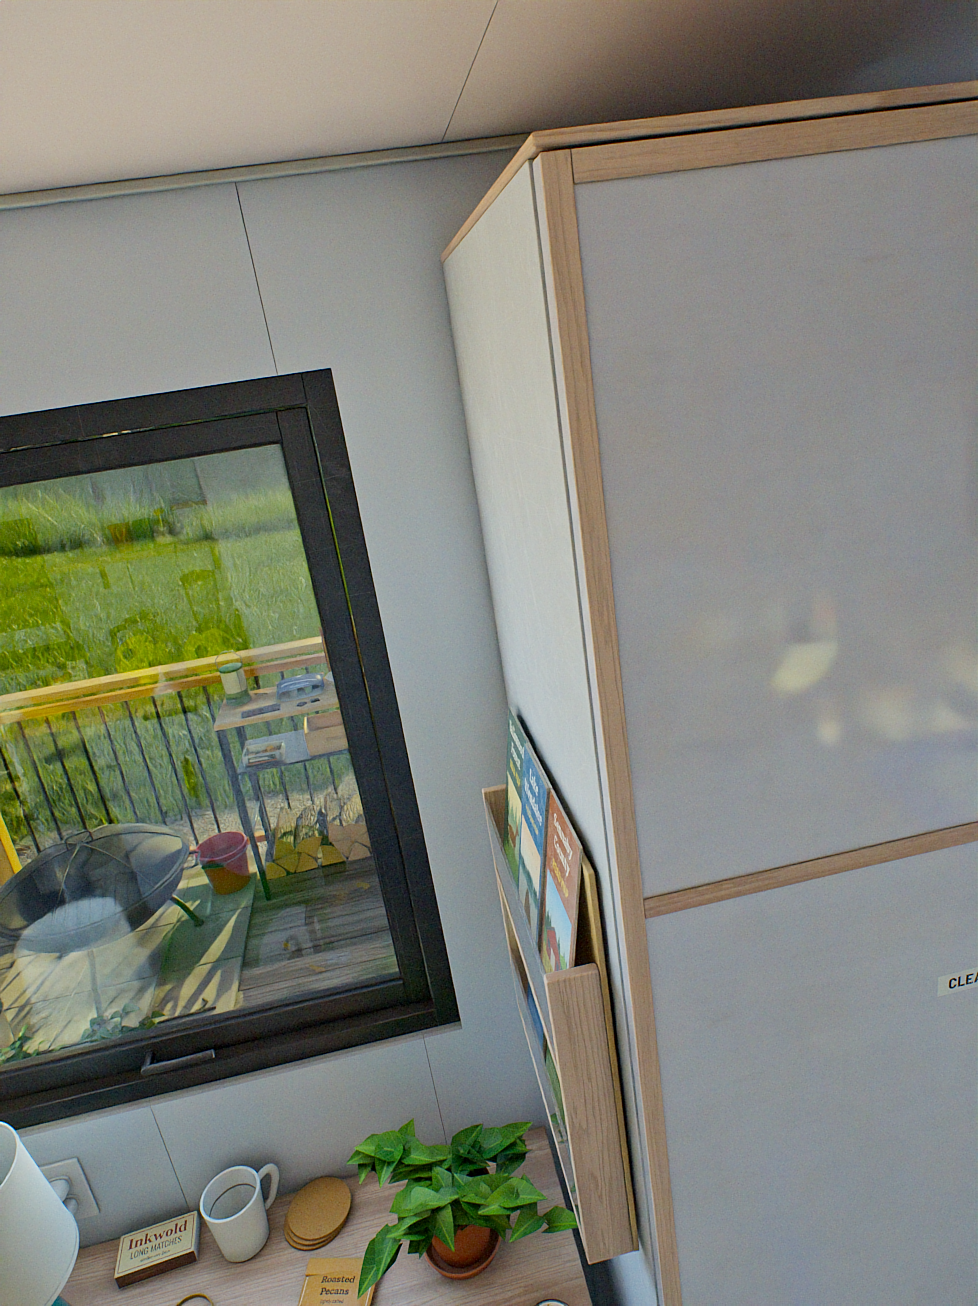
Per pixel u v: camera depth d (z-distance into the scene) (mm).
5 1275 930
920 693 616
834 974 690
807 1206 776
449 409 957
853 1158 766
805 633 584
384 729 1085
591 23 601
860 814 642
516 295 572
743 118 469
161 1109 1194
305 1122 1246
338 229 879
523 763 894
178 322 880
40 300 852
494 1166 1271
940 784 647
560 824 751
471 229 691
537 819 832
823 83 852
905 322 525
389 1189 1260
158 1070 1171
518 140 871
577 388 500
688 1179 737
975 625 606
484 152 880
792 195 489
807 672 594
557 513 576
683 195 479
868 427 543
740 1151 737
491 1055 1267
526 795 882
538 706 828
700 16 619
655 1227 750
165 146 737
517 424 656
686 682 579
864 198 497
